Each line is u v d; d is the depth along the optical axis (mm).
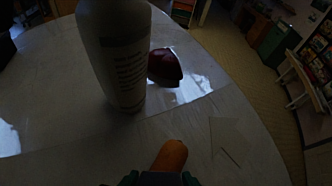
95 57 117
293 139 928
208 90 296
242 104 283
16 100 207
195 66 344
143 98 220
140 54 125
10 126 165
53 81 261
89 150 186
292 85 1301
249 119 257
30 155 148
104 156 185
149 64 287
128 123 226
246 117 260
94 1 74
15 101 205
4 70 256
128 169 178
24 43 357
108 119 227
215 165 192
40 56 312
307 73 864
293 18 1163
